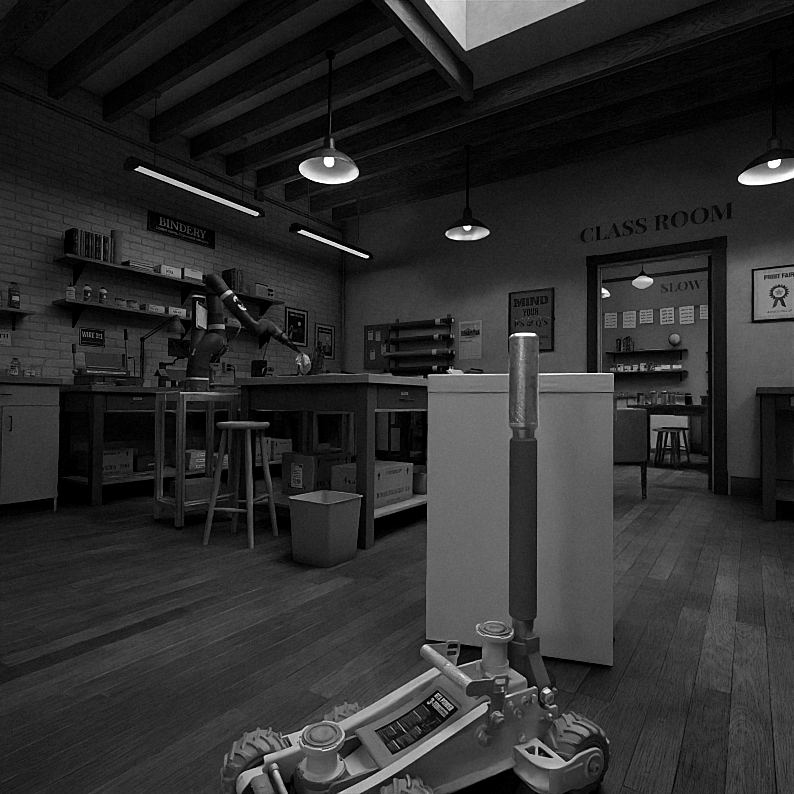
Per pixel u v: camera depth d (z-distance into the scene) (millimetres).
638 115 4222
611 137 4728
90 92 4234
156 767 1057
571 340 5128
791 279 4135
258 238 5675
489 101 4088
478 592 1572
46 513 3404
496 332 5586
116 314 4401
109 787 1001
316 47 3479
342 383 2755
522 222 5444
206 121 4679
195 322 3219
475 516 1579
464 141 4669
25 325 3848
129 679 1390
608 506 1471
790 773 1056
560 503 1509
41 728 1179
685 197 4585
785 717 1245
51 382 3434
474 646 1596
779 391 3348
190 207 4987
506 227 5546
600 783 1023
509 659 1103
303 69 3626
